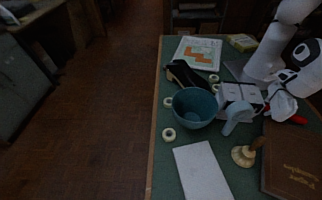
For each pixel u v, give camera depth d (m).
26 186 1.161
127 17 3.598
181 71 0.696
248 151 0.471
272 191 0.421
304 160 0.475
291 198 0.408
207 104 0.601
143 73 2.089
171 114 0.655
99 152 1.330
